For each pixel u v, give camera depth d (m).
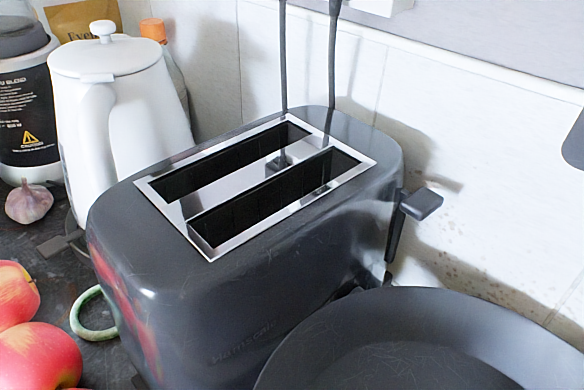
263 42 0.467
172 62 0.636
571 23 0.263
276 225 0.274
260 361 0.320
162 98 0.421
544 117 0.290
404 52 0.346
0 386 0.321
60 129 0.421
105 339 0.417
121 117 0.398
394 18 0.347
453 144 0.350
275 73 0.475
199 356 0.271
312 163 0.337
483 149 0.332
